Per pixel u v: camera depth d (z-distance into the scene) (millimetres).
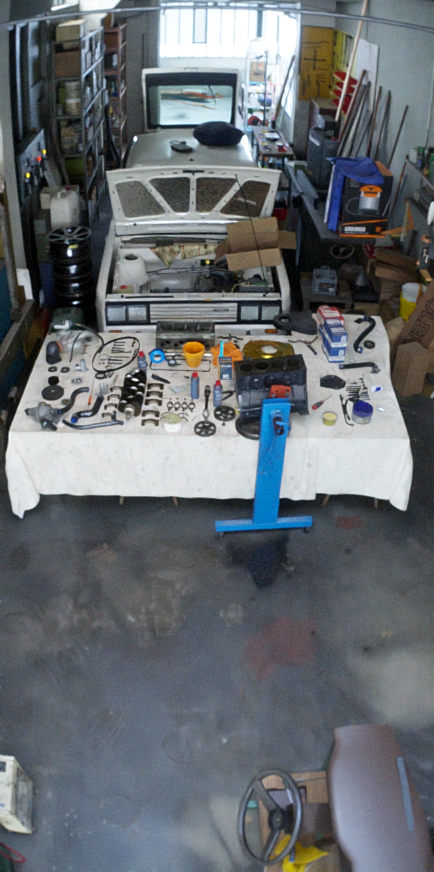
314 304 6634
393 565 4056
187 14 13658
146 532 4234
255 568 4029
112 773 2939
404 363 5313
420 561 4080
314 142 6770
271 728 3182
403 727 3165
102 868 2476
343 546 4178
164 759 3022
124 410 3844
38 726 3119
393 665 3481
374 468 3951
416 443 4988
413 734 3127
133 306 5113
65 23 6175
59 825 2661
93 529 4236
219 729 3173
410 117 6194
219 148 6371
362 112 7892
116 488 4062
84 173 7019
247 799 2083
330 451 3864
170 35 14014
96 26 7161
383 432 3863
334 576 3987
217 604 3810
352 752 2021
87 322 6156
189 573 3985
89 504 4409
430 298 5298
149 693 3329
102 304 5068
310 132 6828
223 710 3263
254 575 3986
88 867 2470
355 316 4920
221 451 3864
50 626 3633
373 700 3307
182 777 2945
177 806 2811
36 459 3895
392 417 3976
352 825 1786
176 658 3511
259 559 4086
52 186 6250
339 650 3567
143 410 3930
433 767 2954
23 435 3789
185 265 5843
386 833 1756
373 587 3921
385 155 7176
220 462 3916
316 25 8866
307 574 3998
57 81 6606
